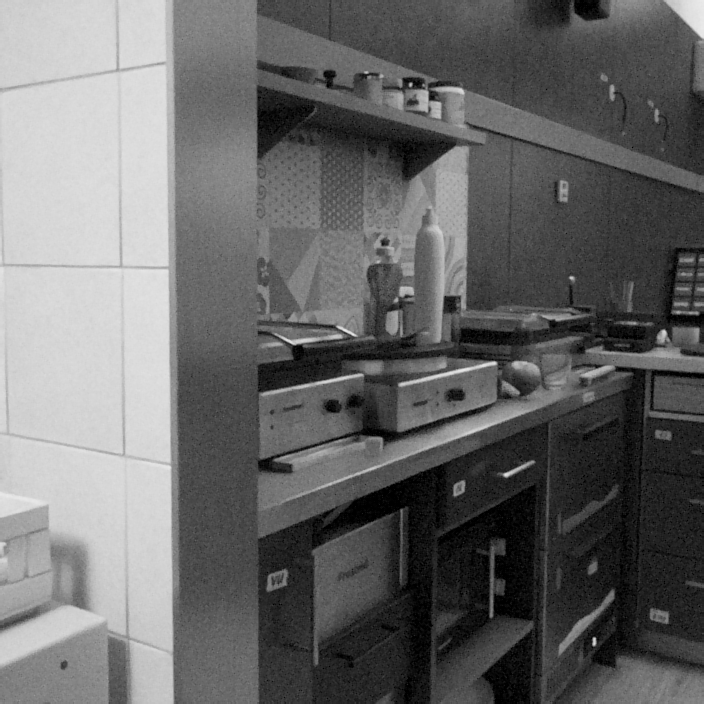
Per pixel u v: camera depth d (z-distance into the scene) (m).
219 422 0.947
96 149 0.938
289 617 1.263
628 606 2.716
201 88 0.896
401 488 1.698
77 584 1.008
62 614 0.938
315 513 1.268
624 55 4.161
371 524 1.572
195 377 0.913
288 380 1.468
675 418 2.604
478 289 2.973
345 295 2.286
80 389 0.981
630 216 4.385
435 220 1.852
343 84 2.212
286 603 1.255
